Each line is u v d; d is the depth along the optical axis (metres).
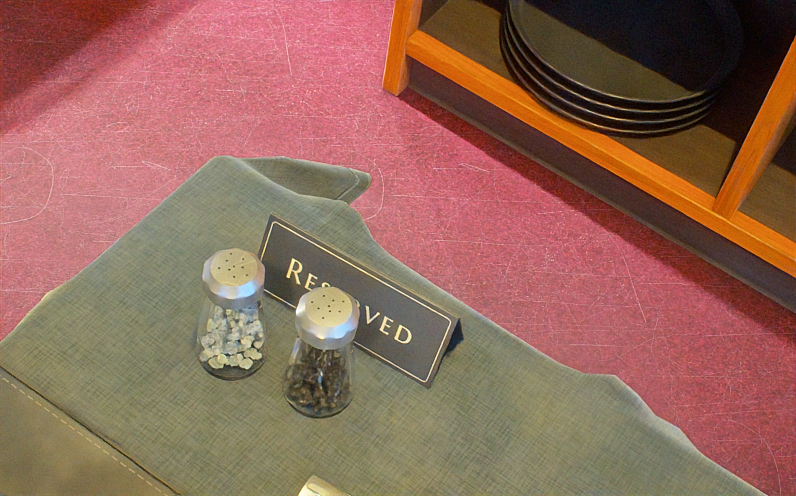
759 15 1.903
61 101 1.853
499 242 1.786
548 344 1.685
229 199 0.798
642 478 0.708
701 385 1.673
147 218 0.782
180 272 0.758
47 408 0.675
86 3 1.991
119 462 0.660
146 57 1.932
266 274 0.749
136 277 0.751
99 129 1.827
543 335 1.693
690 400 1.656
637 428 0.728
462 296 1.718
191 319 0.737
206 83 1.913
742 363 1.705
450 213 1.809
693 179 1.743
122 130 1.832
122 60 1.921
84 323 0.727
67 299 0.736
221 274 0.660
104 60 1.917
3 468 0.650
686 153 1.773
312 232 0.790
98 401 0.696
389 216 1.791
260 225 0.788
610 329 1.713
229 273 0.661
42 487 0.646
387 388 0.724
